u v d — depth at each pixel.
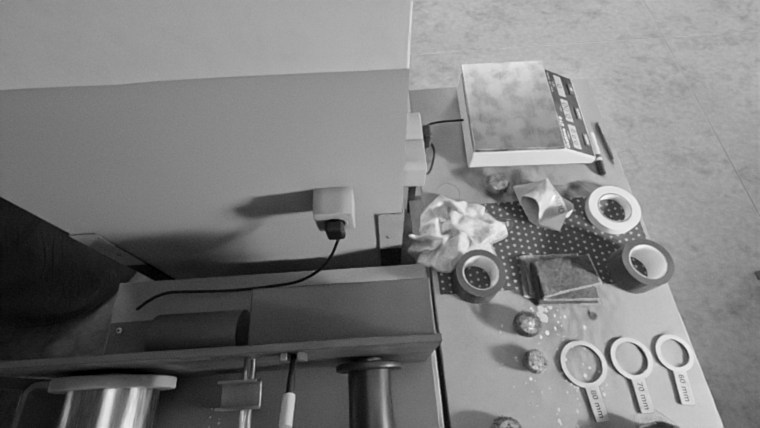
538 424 0.827
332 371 0.874
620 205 1.040
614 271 0.934
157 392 0.737
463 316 0.929
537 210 1.029
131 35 0.413
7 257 1.311
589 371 0.868
